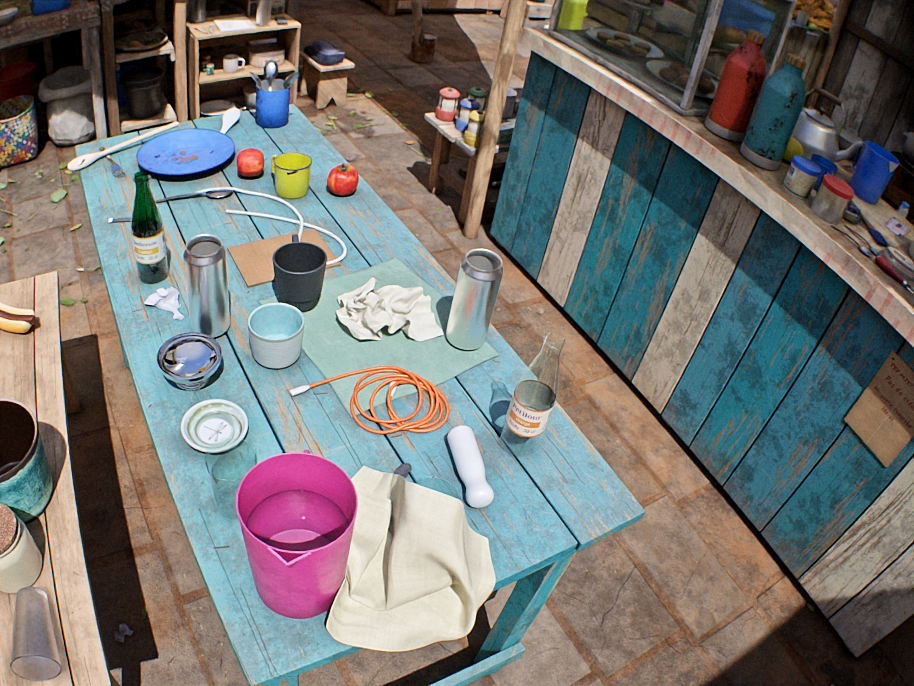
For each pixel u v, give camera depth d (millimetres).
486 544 897
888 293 1243
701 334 1849
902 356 1275
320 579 724
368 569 853
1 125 2552
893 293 1237
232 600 802
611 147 1935
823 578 1619
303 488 788
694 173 1691
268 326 1094
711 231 1704
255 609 799
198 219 1328
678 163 1729
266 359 1049
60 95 2654
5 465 1188
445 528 781
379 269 1274
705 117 1717
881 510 1409
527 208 2394
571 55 1897
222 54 3097
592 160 2027
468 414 1059
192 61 2843
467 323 1103
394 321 1149
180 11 2572
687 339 1902
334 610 785
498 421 1058
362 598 817
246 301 1174
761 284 1606
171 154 1500
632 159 1877
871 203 1557
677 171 1742
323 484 775
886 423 1353
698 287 1808
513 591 1243
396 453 997
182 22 2617
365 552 832
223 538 859
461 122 2505
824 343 1475
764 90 1433
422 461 987
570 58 1906
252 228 1324
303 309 1157
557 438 1049
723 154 1548
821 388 1515
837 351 1444
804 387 1564
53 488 1188
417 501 787
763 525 1796
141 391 1007
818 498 1594
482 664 1340
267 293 1194
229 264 1238
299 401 1035
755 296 1635
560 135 2117
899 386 1298
